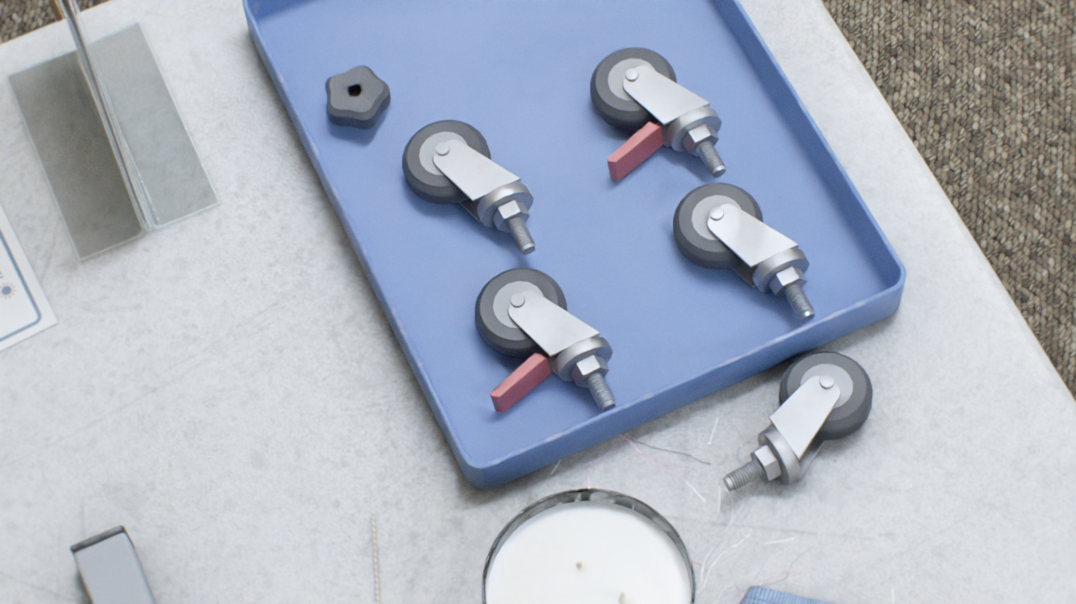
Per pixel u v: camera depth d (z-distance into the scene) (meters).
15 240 1.273
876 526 1.176
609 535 1.096
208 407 1.220
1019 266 2.087
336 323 1.243
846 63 1.314
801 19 1.330
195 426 1.215
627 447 1.202
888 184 1.274
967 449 1.195
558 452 1.184
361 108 1.277
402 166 1.264
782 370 1.221
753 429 1.205
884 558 1.167
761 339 1.227
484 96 1.307
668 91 1.269
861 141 1.289
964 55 2.200
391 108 1.305
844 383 1.189
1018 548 1.167
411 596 1.165
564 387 1.217
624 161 1.263
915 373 1.218
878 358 1.223
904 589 1.159
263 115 1.309
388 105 1.295
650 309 1.238
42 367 1.235
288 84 1.315
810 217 1.262
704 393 1.204
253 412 1.218
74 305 1.253
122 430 1.215
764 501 1.185
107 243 1.271
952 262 1.249
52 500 1.197
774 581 1.163
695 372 1.219
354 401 1.220
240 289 1.255
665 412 1.202
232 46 1.333
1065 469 1.188
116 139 1.186
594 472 1.196
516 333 1.206
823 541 1.173
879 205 1.268
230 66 1.326
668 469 1.195
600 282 1.247
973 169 2.138
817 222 1.261
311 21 1.336
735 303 1.238
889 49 2.206
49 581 1.174
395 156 1.289
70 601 1.169
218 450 1.208
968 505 1.180
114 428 1.216
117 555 1.148
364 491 1.194
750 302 1.238
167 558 1.179
